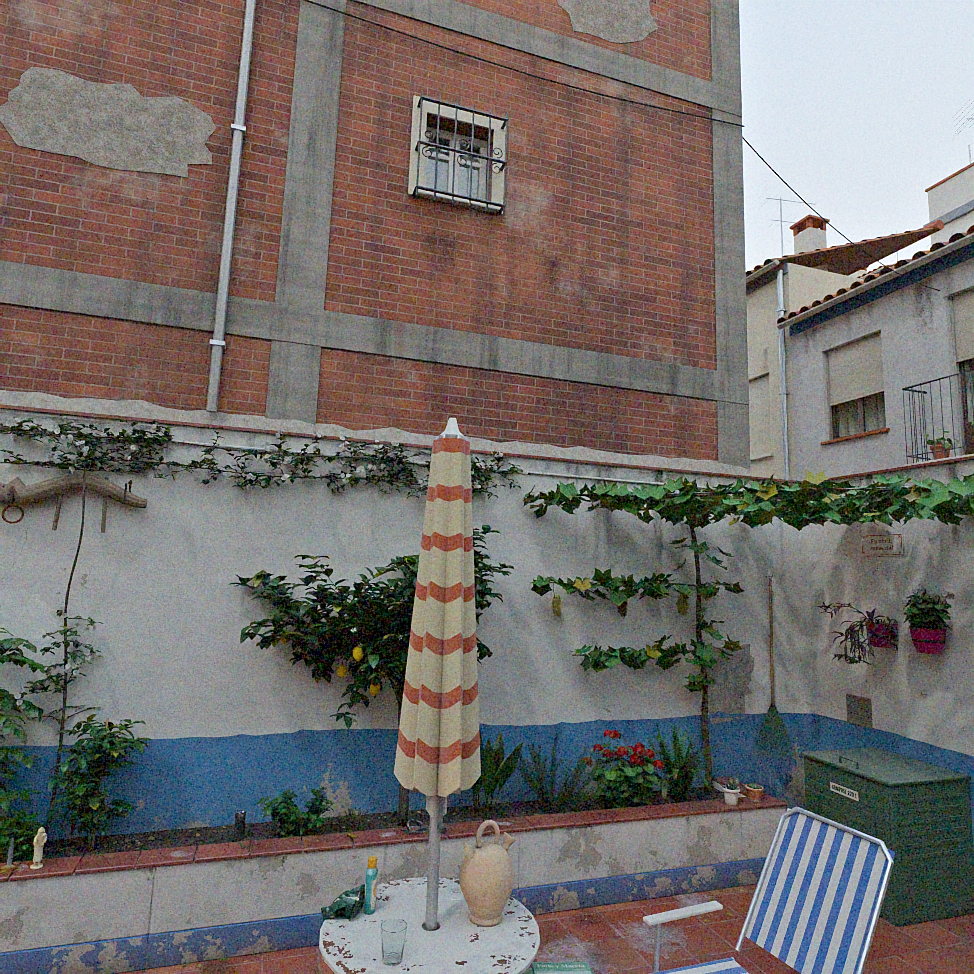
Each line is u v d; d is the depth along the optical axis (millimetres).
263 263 4085
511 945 1943
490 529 4004
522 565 4325
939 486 3210
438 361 4360
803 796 4797
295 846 3208
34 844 2869
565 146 4910
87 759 3421
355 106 4413
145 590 3605
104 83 3915
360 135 4398
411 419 4262
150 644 3580
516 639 4249
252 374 3980
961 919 3622
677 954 3188
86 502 3568
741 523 4927
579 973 2337
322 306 4161
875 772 3800
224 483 3761
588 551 4493
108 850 3218
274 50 4282
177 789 3534
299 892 3164
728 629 4772
